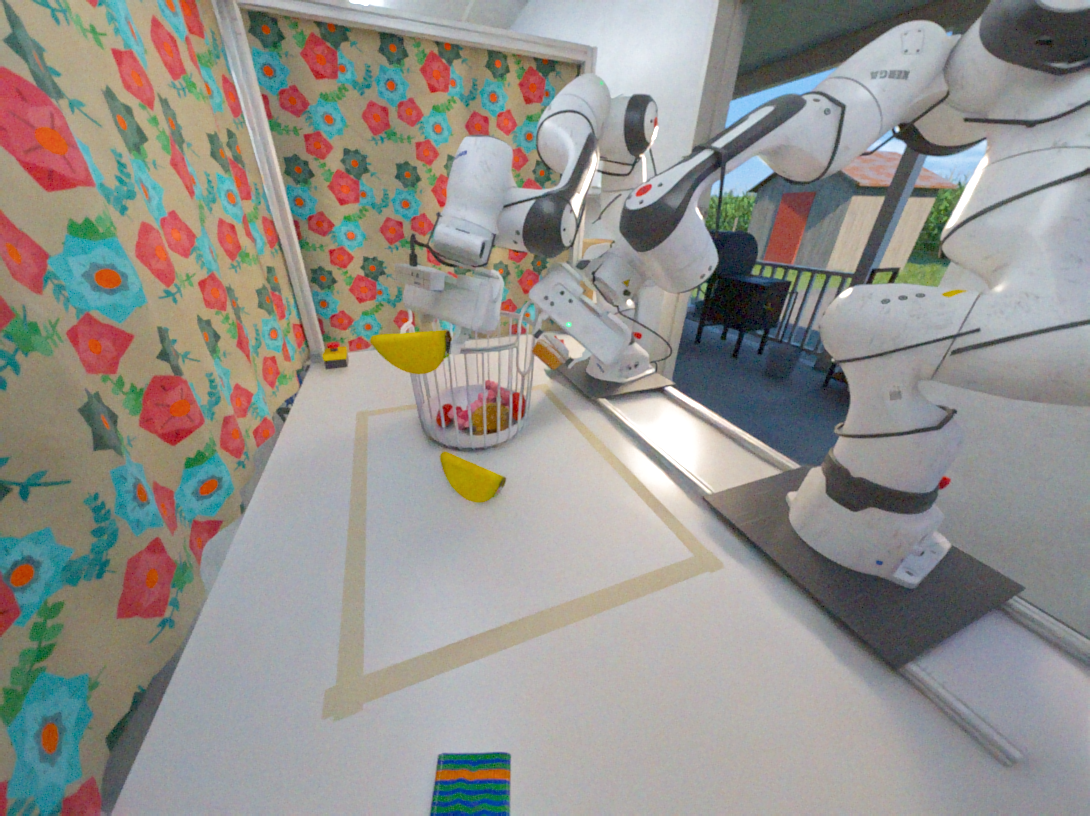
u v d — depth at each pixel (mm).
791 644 457
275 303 1071
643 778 347
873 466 484
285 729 376
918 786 346
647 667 432
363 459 784
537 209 542
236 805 329
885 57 434
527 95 1237
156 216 572
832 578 512
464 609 491
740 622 481
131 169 507
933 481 464
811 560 539
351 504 663
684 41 1425
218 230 780
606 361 634
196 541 556
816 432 2501
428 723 382
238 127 966
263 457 940
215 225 771
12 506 298
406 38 1068
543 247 568
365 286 1321
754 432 2490
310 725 379
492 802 326
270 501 668
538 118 1271
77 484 345
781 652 449
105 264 431
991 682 424
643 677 422
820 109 446
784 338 4438
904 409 450
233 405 735
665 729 380
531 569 548
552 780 345
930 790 344
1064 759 365
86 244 413
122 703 375
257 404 812
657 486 719
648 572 545
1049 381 362
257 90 976
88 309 418
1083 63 358
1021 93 399
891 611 471
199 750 361
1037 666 440
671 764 356
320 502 667
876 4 2556
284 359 1012
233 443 679
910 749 370
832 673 429
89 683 345
